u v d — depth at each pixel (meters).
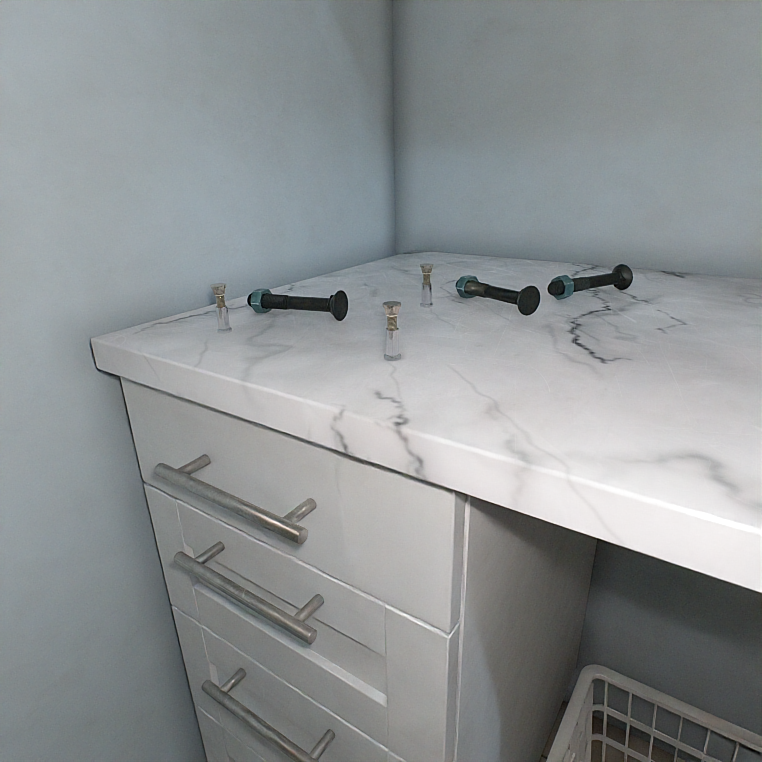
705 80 0.651
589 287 0.611
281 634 0.534
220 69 0.609
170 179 0.585
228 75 0.620
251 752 0.660
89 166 0.512
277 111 0.691
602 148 0.740
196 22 0.573
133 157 0.546
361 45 0.799
